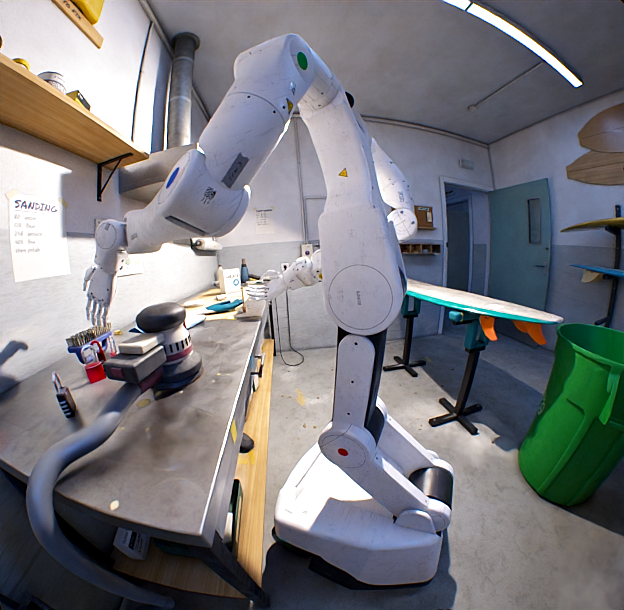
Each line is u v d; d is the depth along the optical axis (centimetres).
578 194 97.6
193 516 14.0
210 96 153.3
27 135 27.2
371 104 174.2
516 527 37.4
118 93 58.5
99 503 12.9
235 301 99.8
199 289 177.8
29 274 37.5
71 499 12.2
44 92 19.1
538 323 62.9
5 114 16.8
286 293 246.5
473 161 209.2
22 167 29.3
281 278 82.9
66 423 23.1
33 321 38.6
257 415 121.2
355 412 49.1
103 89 49.2
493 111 130.2
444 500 38.9
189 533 12.3
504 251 213.5
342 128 34.9
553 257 147.4
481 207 250.9
